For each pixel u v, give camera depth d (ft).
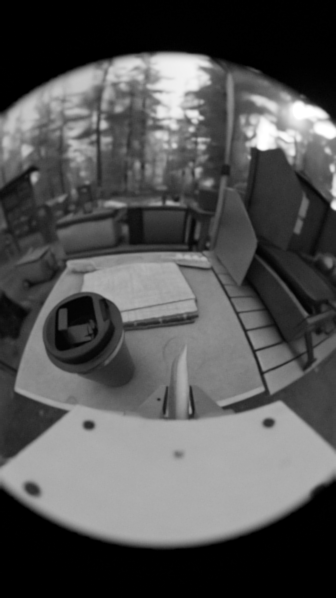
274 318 0.881
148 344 0.803
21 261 4.201
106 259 1.463
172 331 0.869
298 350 0.713
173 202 4.101
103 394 0.580
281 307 0.804
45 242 9.055
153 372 0.687
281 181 0.529
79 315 0.450
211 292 1.126
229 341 0.817
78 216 3.495
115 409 0.533
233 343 0.806
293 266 0.939
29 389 0.489
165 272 1.180
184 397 0.296
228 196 1.037
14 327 3.127
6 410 1.373
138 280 1.111
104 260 1.448
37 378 0.556
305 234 1.202
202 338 0.836
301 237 1.246
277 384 0.577
